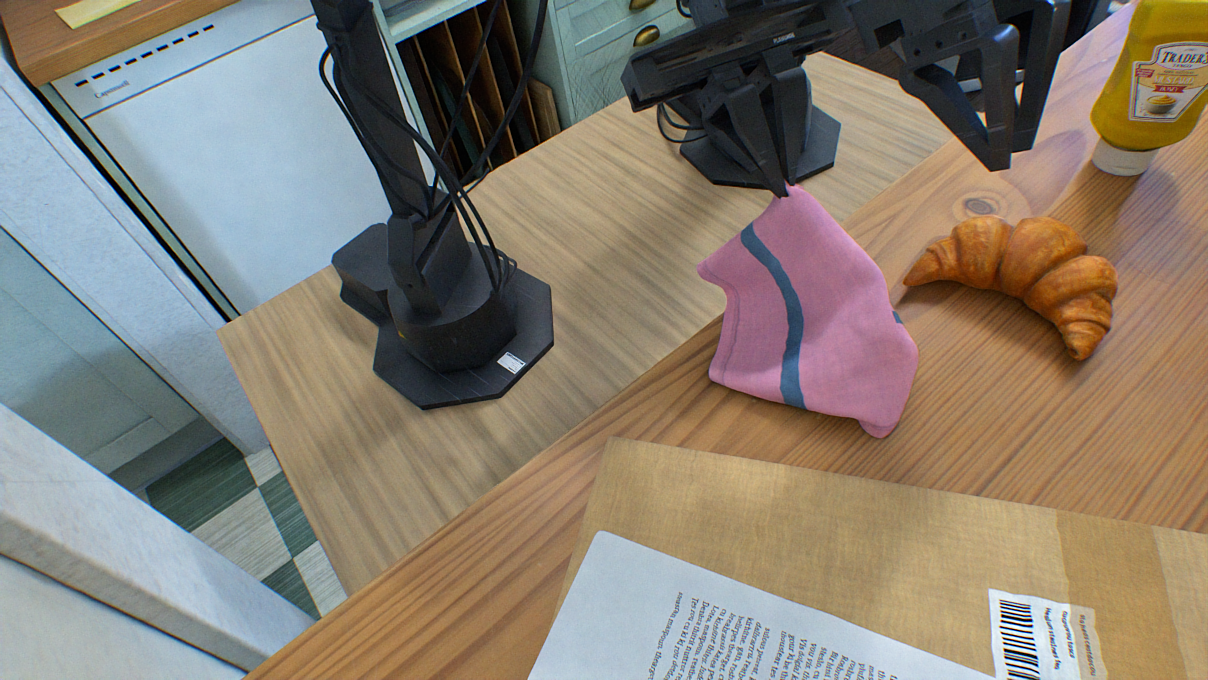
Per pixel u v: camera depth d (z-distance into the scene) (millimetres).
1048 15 336
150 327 1299
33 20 1228
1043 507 385
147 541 413
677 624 373
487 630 389
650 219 849
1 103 976
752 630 365
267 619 518
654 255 806
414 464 663
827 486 413
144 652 365
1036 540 373
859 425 441
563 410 680
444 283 676
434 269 654
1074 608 348
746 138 424
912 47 338
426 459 665
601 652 369
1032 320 474
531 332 742
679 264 790
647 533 410
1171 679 322
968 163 591
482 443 668
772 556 390
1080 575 358
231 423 1539
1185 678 321
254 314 842
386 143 551
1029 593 356
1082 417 421
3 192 1035
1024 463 407
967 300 494
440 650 385
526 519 432
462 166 1992
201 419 1614
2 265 1128
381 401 721
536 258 833
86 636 327
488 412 692
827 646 352
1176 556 357
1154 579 352
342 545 617
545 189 921
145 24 1162
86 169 1095
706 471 431
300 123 1458
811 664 348
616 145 964
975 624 351
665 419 465
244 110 1370
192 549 471
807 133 879
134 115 1251
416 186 611
